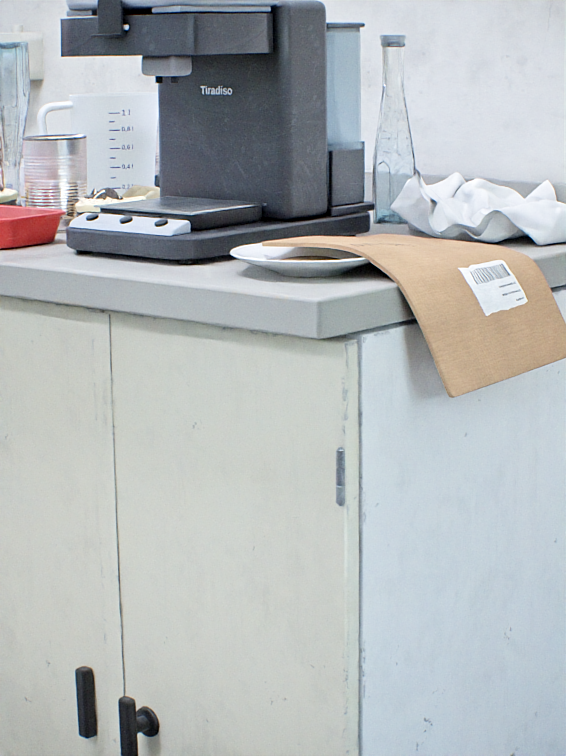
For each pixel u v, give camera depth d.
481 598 1.681
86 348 1.684
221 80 1.752
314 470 1.511
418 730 1.625
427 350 1.555
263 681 1.597
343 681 1.530
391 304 1.504
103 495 1.701
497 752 1.747
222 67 1.748
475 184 1.853
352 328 1.465
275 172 1.724
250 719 1.618
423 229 1.804
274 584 1.567
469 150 2.020
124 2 1.624
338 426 1.484
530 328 1.608
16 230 1.784
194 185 1.802
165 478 1.640
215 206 1.707
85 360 1.688
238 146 1.752
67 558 1.759
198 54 1.602
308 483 1.518
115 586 1.712
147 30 1.608
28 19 2.499
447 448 1.600
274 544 1.558
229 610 1.612
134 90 2.375
